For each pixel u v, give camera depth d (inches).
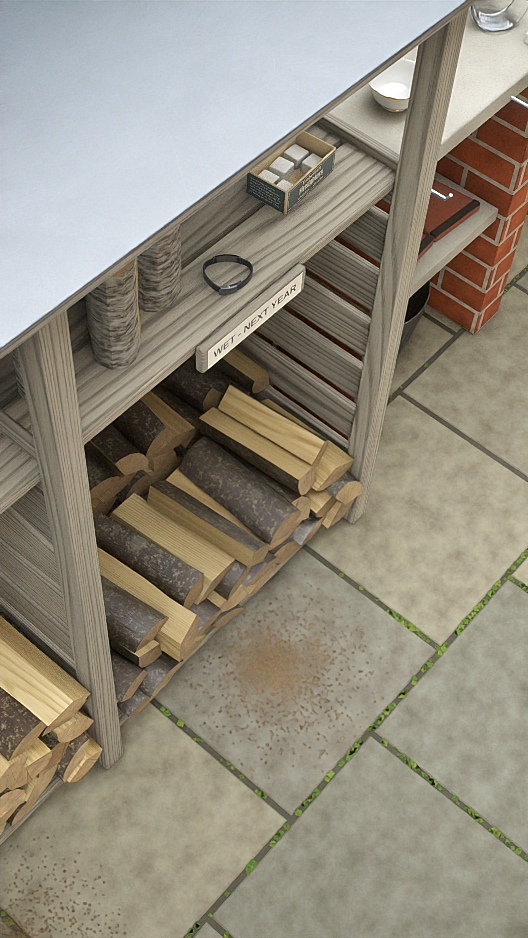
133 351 64.80
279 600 99.24
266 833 88.52
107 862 86.84
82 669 77.90
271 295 68.69
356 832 88.84
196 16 58.39
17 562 74.73
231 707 93.81
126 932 84.22
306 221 71.88
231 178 51.06
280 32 57.14
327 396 95.48
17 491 60.58
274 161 73.27
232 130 52.53
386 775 91.36
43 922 84.34
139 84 55.07
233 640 97.05
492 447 108.76
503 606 99.83
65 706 77.82
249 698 94.35
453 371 113.44
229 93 54.26
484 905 86.31
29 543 70.74
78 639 74.31
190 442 97.27
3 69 56.42
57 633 78.55
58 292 46.64
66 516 62.19
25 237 48.79
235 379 98.65
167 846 87.67
